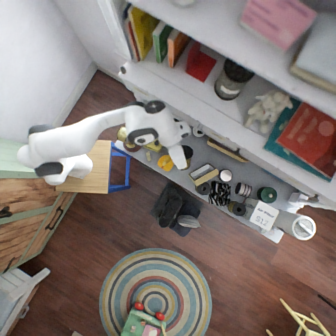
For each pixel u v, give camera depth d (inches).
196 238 83.70
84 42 69.88
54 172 28.53
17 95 60.57
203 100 30.12
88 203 85.15
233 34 18.71
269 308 81.79
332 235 82.85
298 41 18.58
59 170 29.04
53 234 84.73
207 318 81.89
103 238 84.31
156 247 83.78
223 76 25.71
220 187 48.16
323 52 16.19
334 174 29.26
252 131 29.77
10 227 54.78
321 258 82.45
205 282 82.61
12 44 51.37
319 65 16.19
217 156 49.42
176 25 19.11
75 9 52.43
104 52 68.34
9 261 64.25
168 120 25.46
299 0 18.68
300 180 29.29
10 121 63.27
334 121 28.62
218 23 18.79
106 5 42.05
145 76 30.45
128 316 77.77
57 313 83.05
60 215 75.94
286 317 81.50
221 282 82.63
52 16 56.93
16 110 63.09
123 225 84.45
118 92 87.37
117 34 50.61
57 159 28.24
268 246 83.05
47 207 67.92
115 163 85.82
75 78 79.44
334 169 28.28
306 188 31.65
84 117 87.06
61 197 73.62
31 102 66.62
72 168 44.77
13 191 48.19
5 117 60.92
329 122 28.63
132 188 85.17
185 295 82.54
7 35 49.15
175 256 83.35
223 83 26.51
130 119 26.68
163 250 83.54
